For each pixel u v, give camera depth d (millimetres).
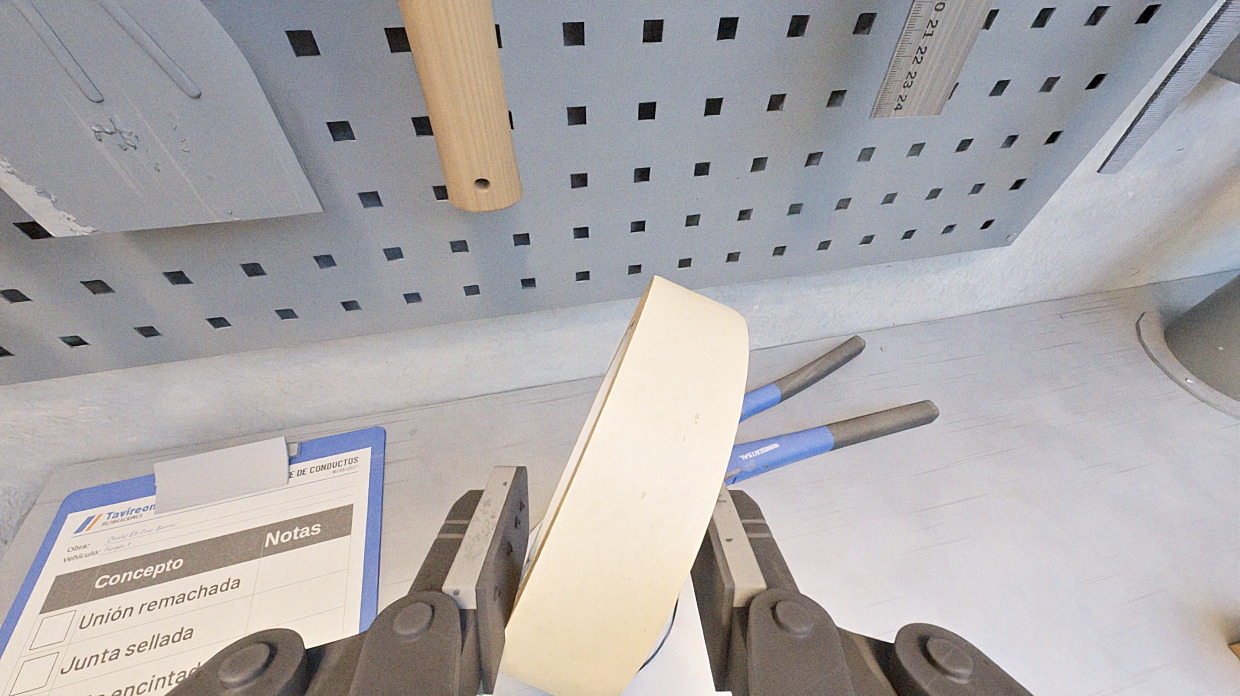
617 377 90
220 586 322
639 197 291
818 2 229
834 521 372
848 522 372
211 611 312
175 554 334
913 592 340
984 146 324
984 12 202
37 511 353
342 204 251
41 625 303
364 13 192
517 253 302
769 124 273
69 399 333
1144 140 288
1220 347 458
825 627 66
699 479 85
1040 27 267
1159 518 384
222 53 158
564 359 429
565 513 82
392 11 194
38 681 285
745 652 68
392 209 259
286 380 368
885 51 256
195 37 153
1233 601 345
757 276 373
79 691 283
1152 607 340
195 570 328
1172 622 334
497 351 399
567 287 334
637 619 83
